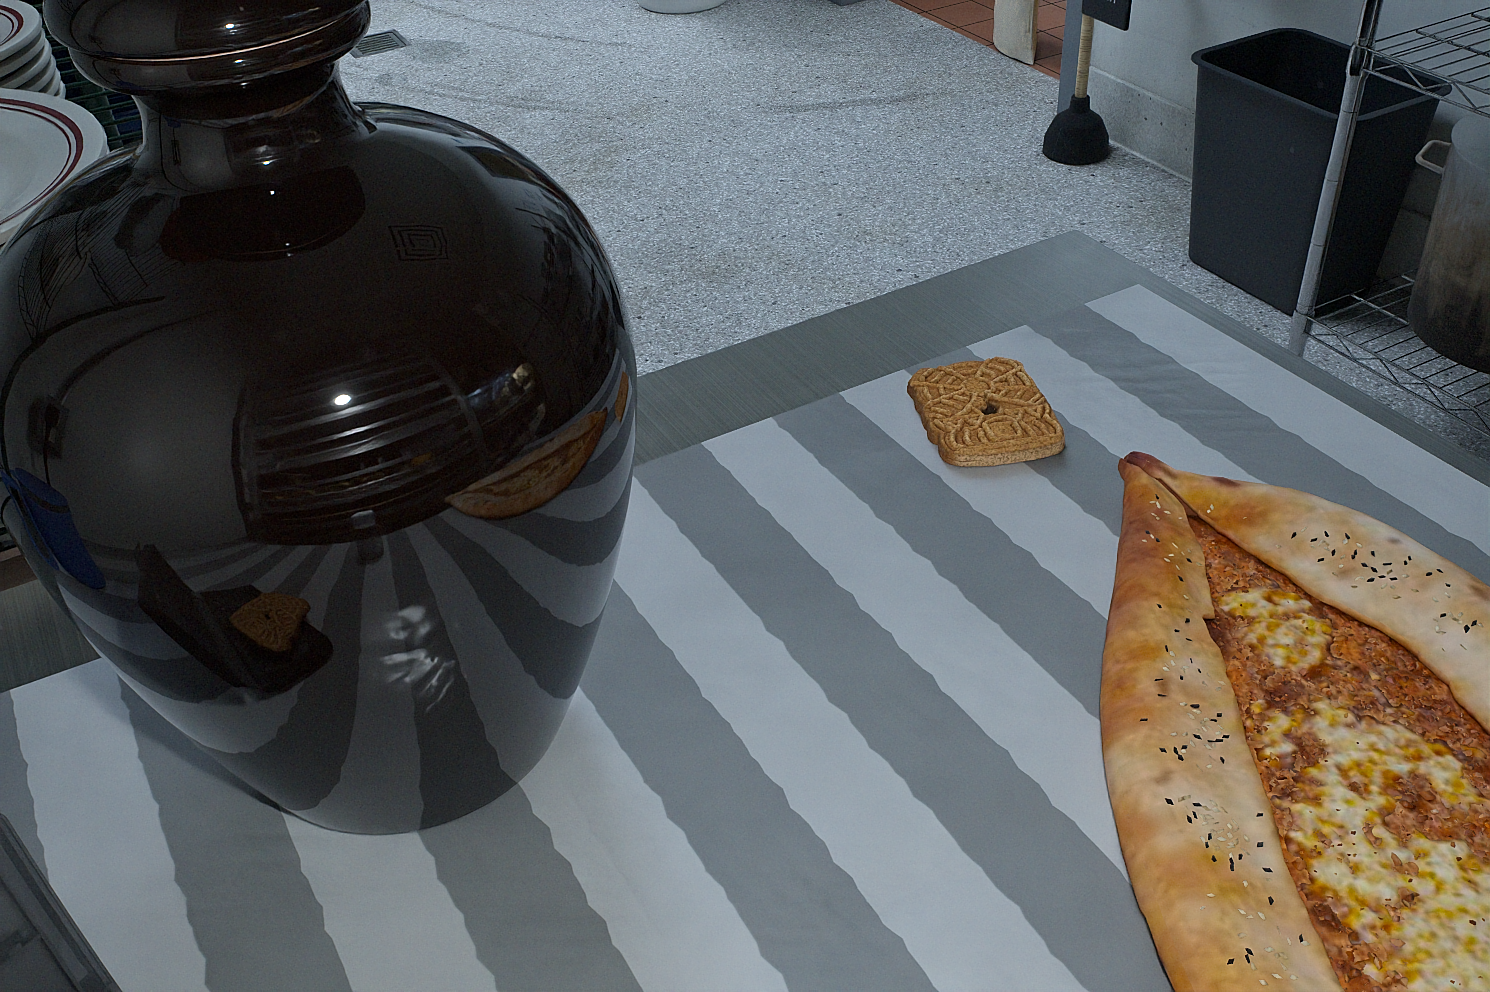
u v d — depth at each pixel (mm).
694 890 401
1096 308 648
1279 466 546
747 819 421
